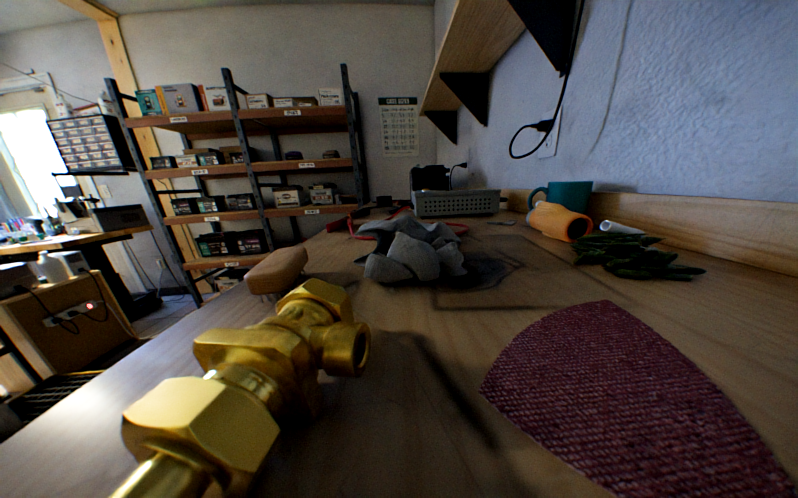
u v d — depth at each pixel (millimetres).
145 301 1880
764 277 198
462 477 72
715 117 253
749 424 78
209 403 57
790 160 199
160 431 51
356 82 1765
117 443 83
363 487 70
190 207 1574
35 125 1569
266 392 73
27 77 1422
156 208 1476
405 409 96
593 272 228
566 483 69
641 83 332
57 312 1098
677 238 293
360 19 1619
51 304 1077
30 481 68
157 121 1302
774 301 158
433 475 73
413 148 1993
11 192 1699
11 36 1329
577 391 99
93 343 1245
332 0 1532
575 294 186
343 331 96
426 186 1033
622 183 382
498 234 411
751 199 225
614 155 392
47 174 1702
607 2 365
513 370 112
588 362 114
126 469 74
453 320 158
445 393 103
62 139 1490
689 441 75
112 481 70
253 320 168
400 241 221
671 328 137
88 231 1480
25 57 1389
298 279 236
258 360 76
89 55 1458
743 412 84
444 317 162
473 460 77
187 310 1894
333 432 88
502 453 78
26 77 1420
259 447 62
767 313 145
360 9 1596
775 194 212
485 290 200
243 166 1459
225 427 57
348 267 273
